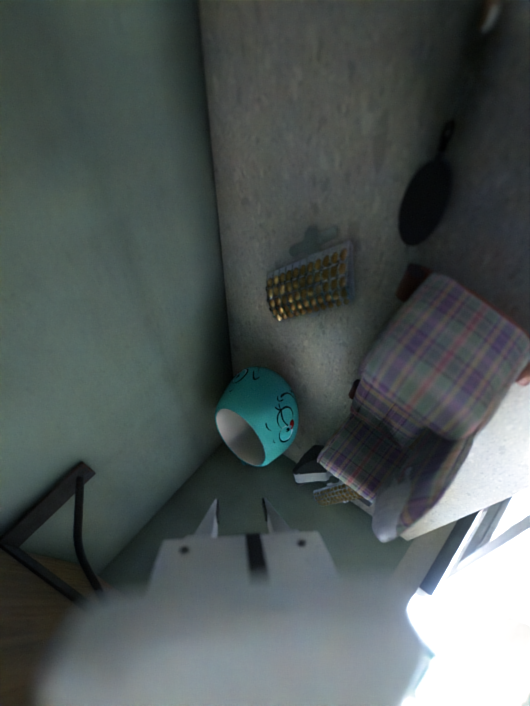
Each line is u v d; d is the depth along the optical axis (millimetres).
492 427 237
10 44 116
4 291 158
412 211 156
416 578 484
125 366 249
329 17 129
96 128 149
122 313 219
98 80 140
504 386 155
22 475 232
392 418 229
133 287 214
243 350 337
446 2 112
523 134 125
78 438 255
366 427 255
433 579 492
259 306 275
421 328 150
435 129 137
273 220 209
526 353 162
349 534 486
